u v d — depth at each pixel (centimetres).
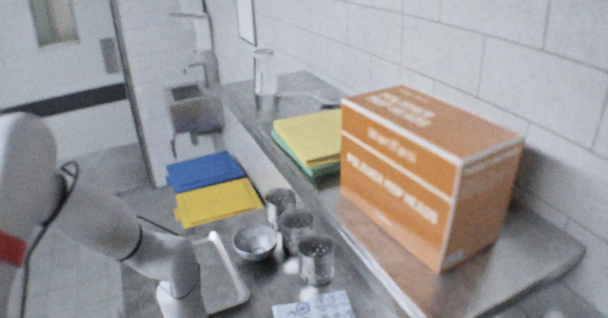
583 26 38.8
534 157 50.2
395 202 46.4
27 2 227.6
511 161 40.4
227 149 266.5
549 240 45.7
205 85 255.5
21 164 35.8
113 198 55.4
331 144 65.2
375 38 79.7
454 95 62.6
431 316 37.7
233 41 187.8
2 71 238.3
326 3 95.1
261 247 118.1
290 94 93.7
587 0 37.3
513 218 50.4
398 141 43.0
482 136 39.8
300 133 69.5
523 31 47.1
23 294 34.5
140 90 280.7
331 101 90.5
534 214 50.7
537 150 49.5
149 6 258.2
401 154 43.2
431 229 41.7
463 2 55.5
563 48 42.2
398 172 44.5
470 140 39.1
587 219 43.7
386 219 49.0
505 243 46.2
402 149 42.8
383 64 79.4
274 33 133.6
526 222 49.4
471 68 57.7
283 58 131.1
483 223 42.8
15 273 34.2
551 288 50.7
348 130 51.6
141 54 270.1
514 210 51.9
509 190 42.8
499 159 38.8
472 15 54.6
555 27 42.4
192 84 266.9
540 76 46.4
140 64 272.8
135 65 271.7
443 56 62.8
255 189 214.7
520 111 50.9
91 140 286.0
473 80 57.9
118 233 55.2
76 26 247.9
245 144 212.4
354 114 49.4
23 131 36.6
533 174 50.9
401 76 74.8
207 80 254.7
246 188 202.5
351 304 97.7
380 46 78.8
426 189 40.9
